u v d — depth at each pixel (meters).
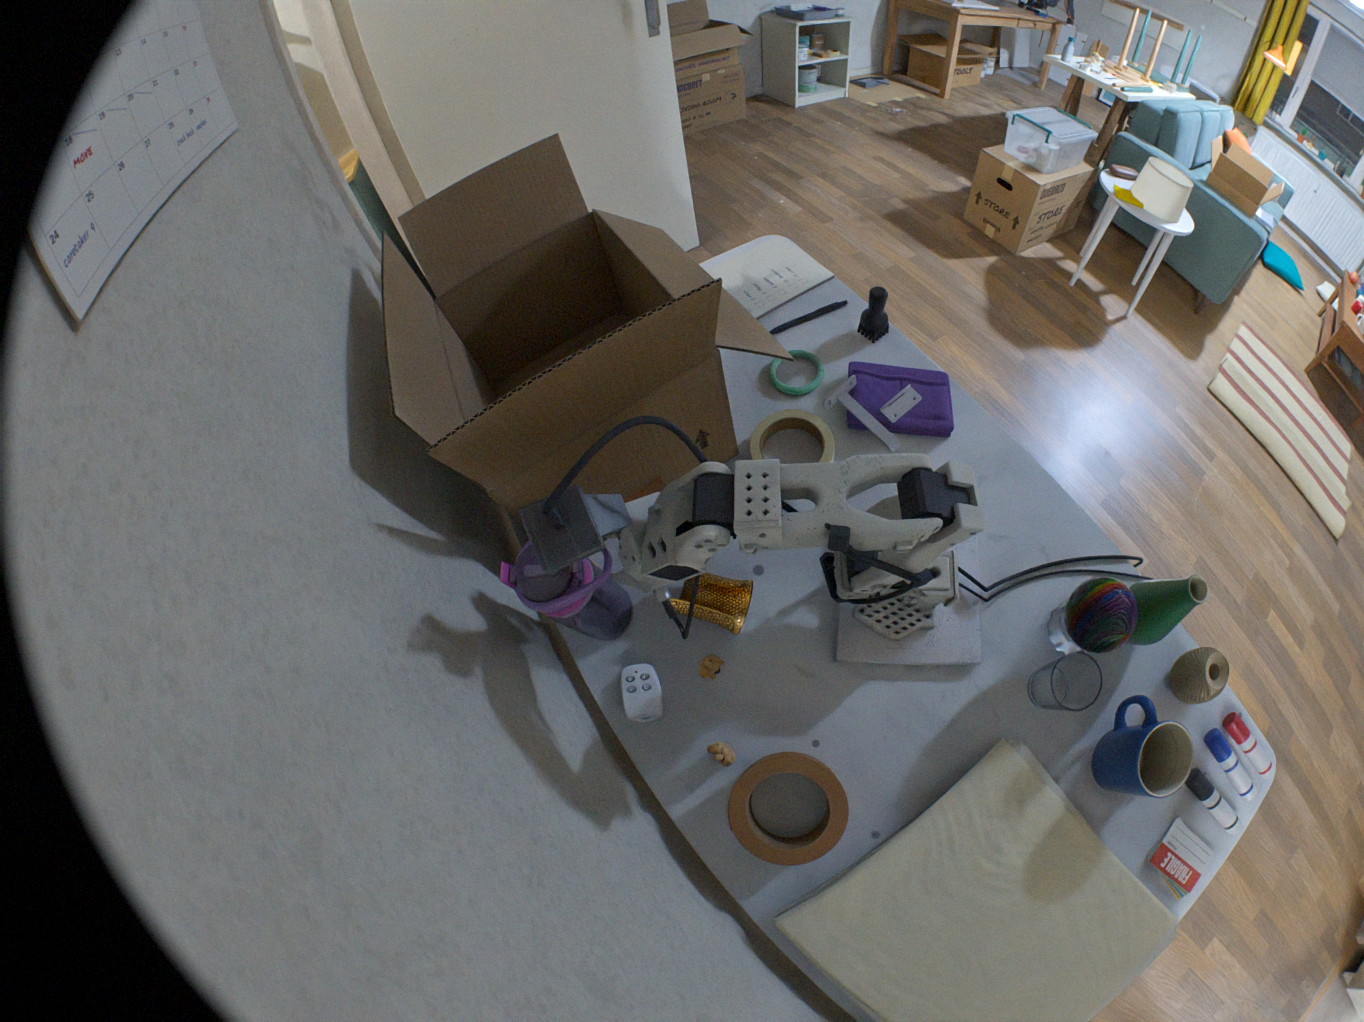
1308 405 1.661
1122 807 0.392
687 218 1.816
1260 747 0.382
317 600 0.165
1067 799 0.379
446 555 0.363
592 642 0.493
